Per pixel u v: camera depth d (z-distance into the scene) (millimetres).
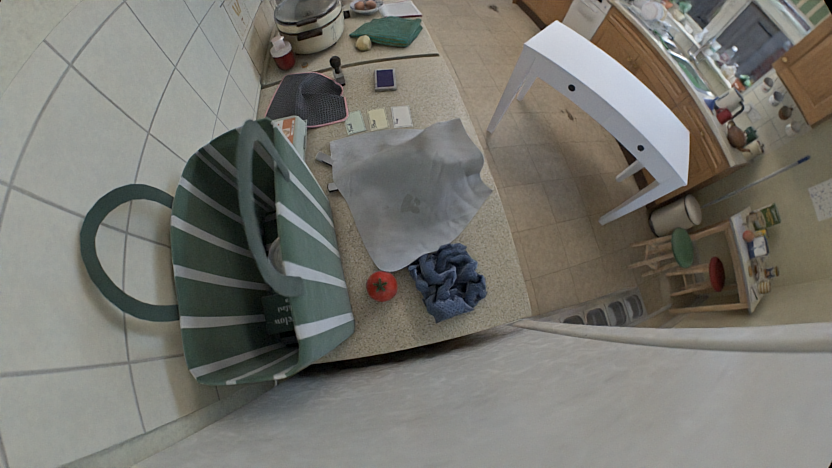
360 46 682
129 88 180
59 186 98
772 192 664
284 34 600
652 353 179
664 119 928
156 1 176
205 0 303
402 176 530
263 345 402
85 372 97
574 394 180
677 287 1452
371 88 653
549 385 219
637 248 1524
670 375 128
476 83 1834
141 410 146
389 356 584
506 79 1871
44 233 82
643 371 158
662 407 101
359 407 280
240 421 235
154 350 200
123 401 128
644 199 1114
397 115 626
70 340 92
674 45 1031
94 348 117
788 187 529
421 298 514
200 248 302
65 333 89
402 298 512
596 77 948
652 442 79
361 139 599
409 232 547
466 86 1818
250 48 561
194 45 308
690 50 973
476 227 556
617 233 1547
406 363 482
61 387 66
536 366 286
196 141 352
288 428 223
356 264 527
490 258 540
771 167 638
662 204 1538
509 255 543
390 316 502
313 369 547
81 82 103
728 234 858
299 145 534
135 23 154
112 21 115
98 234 150
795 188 476
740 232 793
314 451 173
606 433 110
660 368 146
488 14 2190
